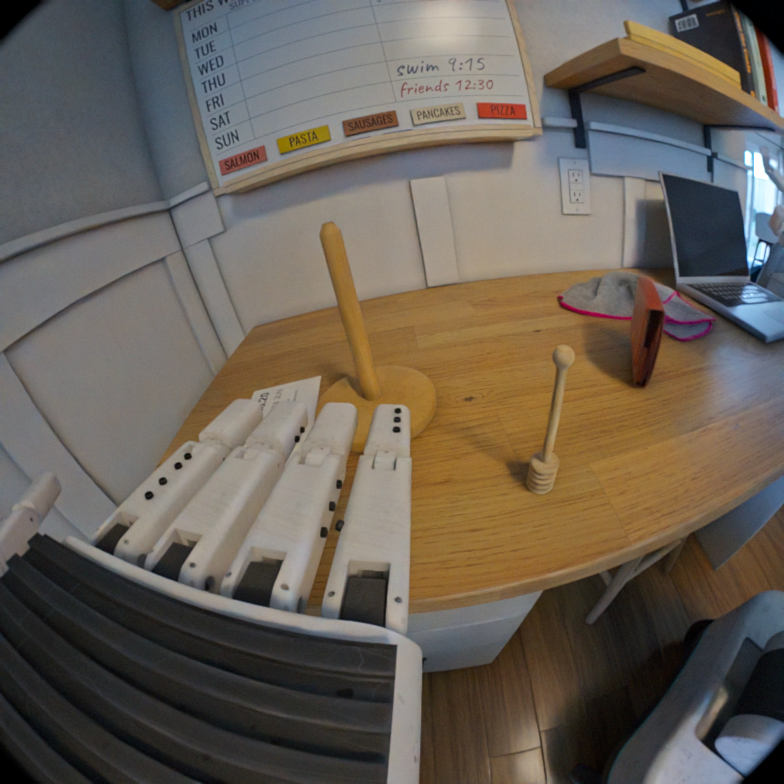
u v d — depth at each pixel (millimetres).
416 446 267
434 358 377
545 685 512
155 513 61
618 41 156
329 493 76
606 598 551
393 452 95
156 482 71
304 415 119
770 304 302
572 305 417
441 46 315
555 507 190
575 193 468
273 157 433
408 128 414
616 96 324
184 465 80
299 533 60
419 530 202
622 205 474
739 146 302
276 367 444
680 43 121
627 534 156
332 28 291
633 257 530
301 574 53
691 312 337
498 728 454
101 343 329
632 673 445
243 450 92
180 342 517
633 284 403
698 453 180
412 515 213
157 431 429
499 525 191
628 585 644
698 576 557
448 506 213
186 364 530
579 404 263
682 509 152
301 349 476
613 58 185
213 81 327
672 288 438
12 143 119
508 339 381
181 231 495
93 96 215
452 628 281
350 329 258
